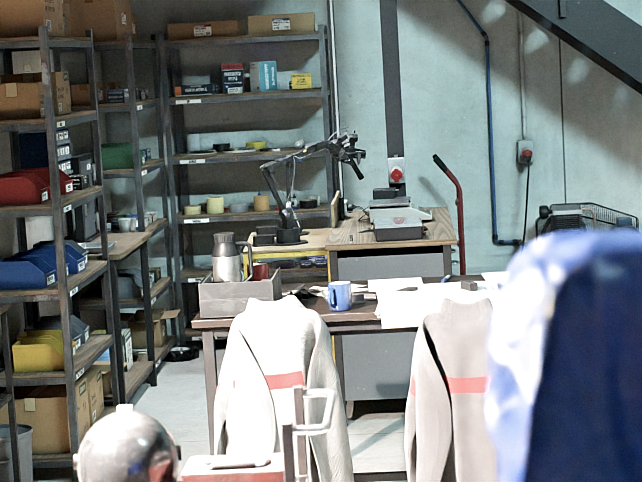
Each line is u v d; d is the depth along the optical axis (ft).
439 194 33.252
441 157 33.152
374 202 27.555
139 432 11.765
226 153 32.233
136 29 31.253
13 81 23.397
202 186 33.512
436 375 15.969
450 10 32.757
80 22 28.930
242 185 33.461
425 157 33.170
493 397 4.970
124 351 28.126
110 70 33.309
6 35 22.266
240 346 16.719
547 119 32.928
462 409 15.973
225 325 17.576
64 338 22.429
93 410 24.645
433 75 32.945
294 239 26.892
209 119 33.323
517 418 4.776
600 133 32.904
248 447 16.727
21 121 22.087
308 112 33.188
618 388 4.639
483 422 15.923
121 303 29.289
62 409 22.793
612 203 33.074
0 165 24.661
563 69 32.780
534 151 33.027
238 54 33.116
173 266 33.765
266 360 16.710
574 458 4.534
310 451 17.014
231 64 32.514
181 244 33.695
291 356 16.691
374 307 17.795
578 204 32.290
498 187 33.164
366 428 24.956
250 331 16.705
